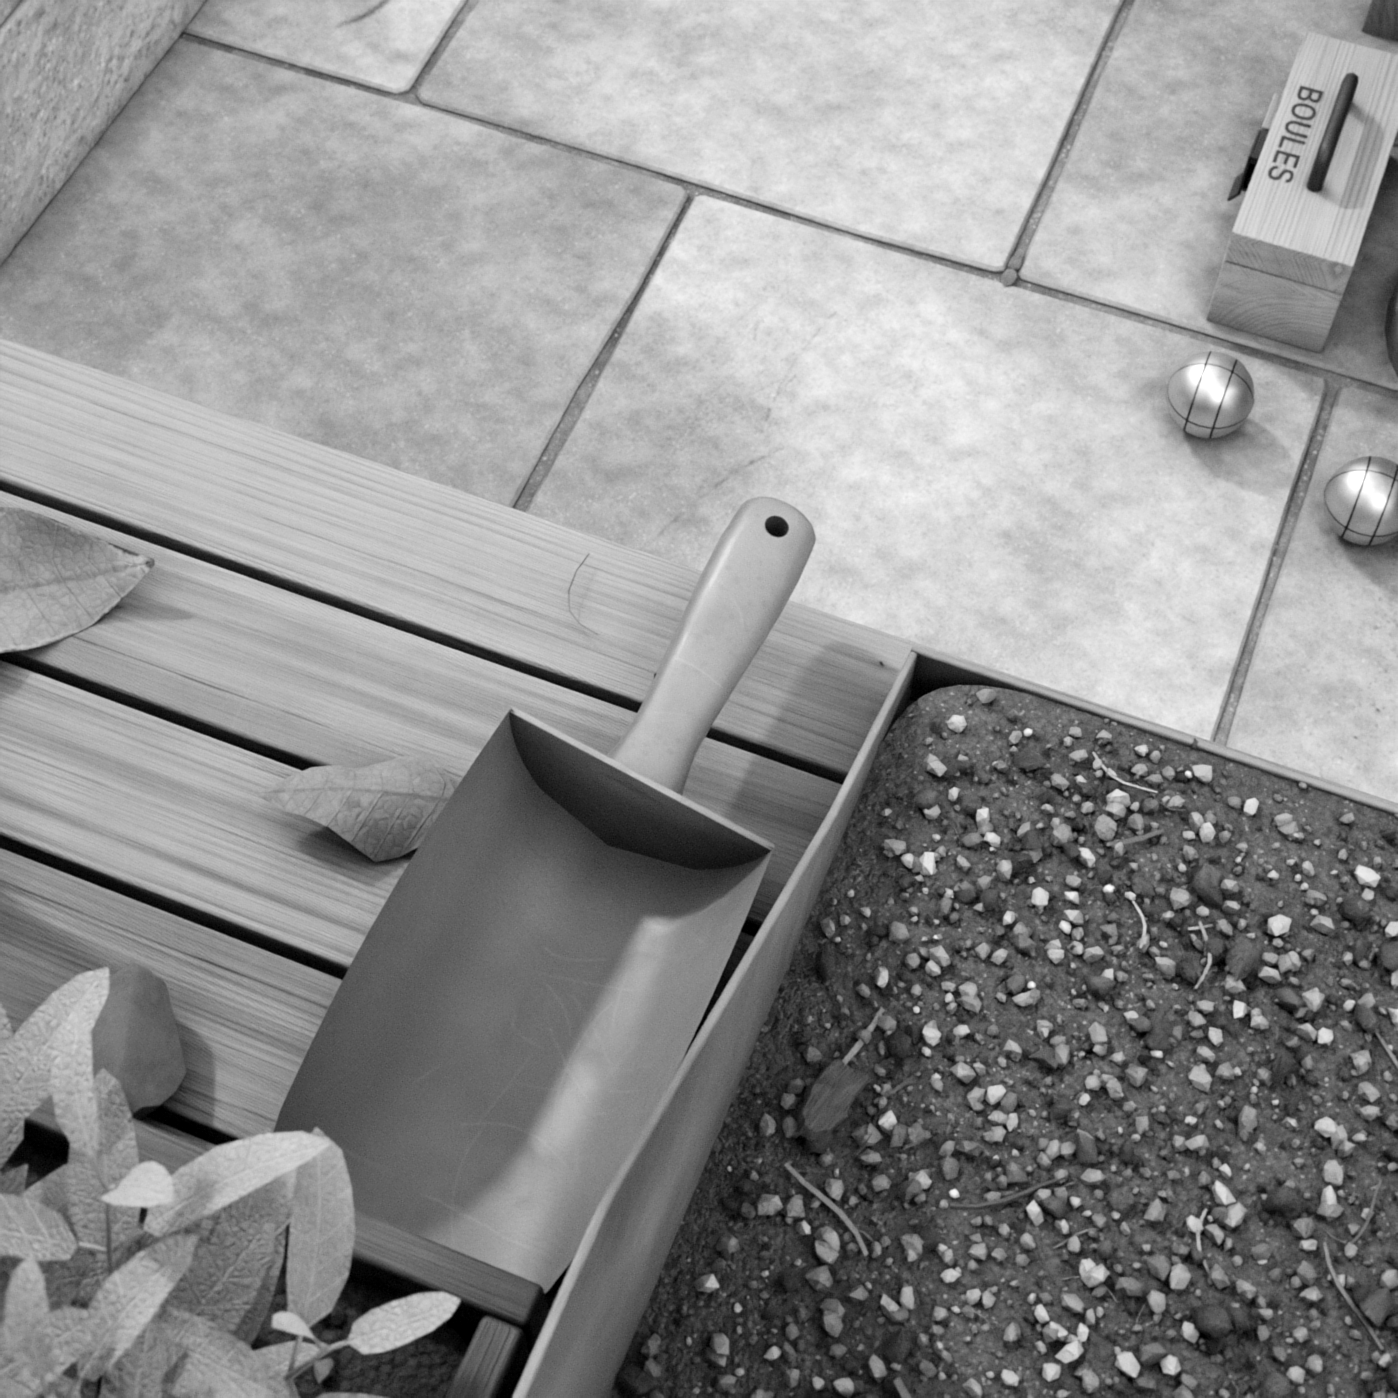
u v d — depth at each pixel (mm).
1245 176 1930
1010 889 712
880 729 727
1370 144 1889
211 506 835
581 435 1853
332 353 1899
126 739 779
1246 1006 689
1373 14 2112
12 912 742
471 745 779
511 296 1936
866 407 1871
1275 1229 650
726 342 1909
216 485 840
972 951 699
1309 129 1898
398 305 1929
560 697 790
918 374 1891
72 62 1949
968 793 732
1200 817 722
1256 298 1882
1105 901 706
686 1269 645
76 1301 505
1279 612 1760
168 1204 458
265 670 795
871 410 1869
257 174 2014
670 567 821
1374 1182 660
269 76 2083
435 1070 697
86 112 1997
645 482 1826
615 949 728
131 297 1932
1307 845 722
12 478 842
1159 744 743
